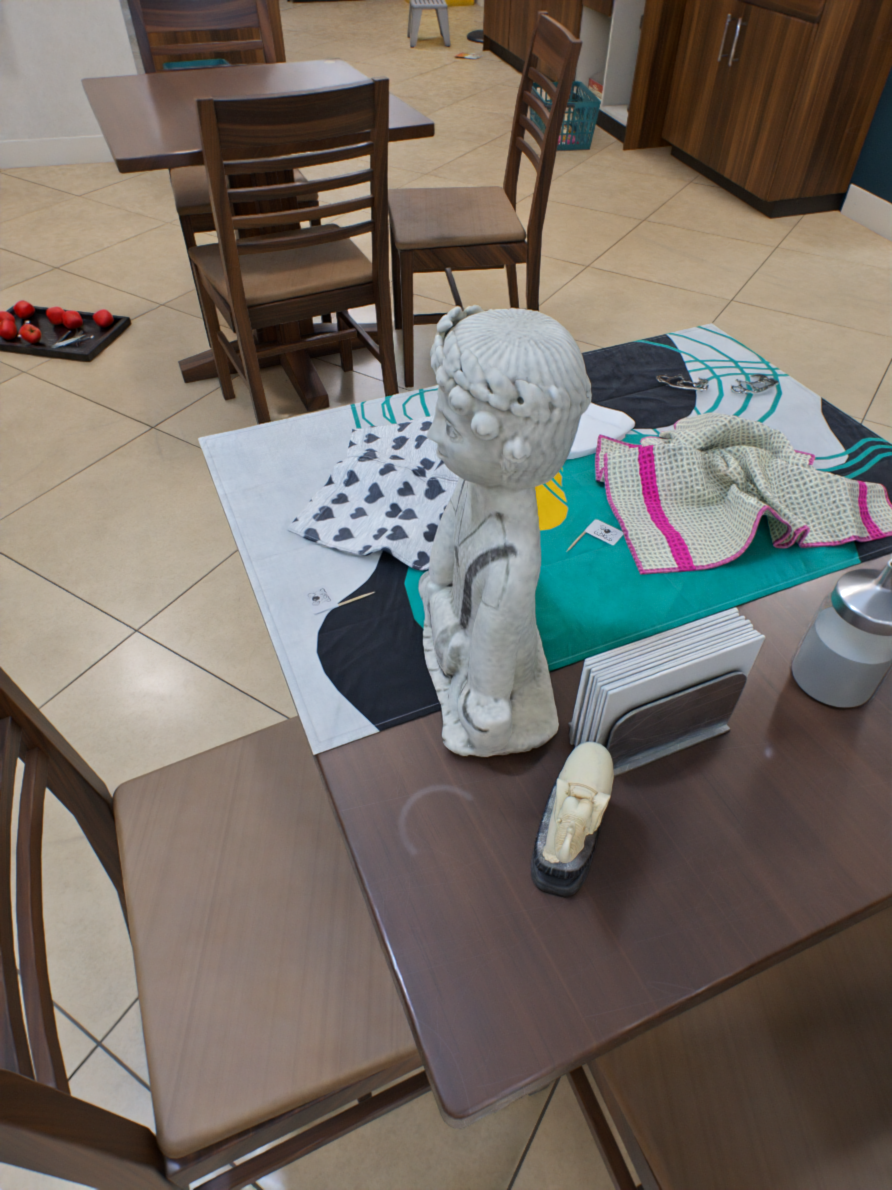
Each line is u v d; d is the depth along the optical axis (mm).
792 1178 676
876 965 799
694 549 804
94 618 1769
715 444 894
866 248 3282
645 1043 747
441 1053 483
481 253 2228
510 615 549
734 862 572
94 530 1988
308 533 826
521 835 586
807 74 3125
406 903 549
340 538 819
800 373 2554
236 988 781
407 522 814
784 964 798
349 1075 730
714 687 597
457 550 606
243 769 959
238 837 895
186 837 896
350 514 848
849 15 3019
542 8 4894
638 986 511
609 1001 505
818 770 627
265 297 1930
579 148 4248
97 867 1350
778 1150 690
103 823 944
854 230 3423
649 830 589
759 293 2983
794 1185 673
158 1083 724
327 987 781
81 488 2112
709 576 786
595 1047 487
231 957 802
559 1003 504
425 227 2237
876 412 2386
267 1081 724
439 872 565
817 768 628
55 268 3136
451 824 592
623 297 2963
